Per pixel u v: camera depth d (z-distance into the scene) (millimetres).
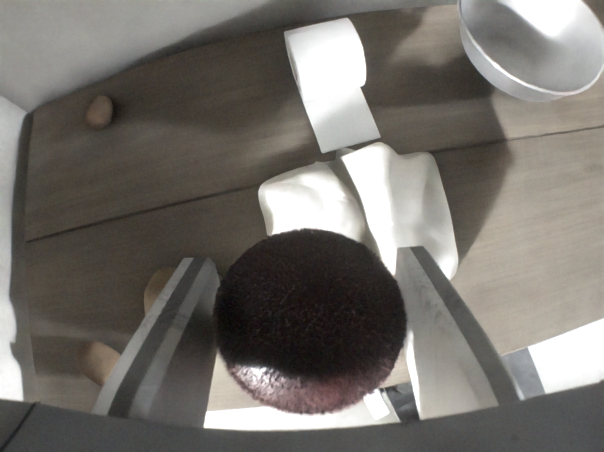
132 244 408
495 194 377
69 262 413
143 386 50
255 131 422
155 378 53
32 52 386
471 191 381
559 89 363
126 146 438
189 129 432
